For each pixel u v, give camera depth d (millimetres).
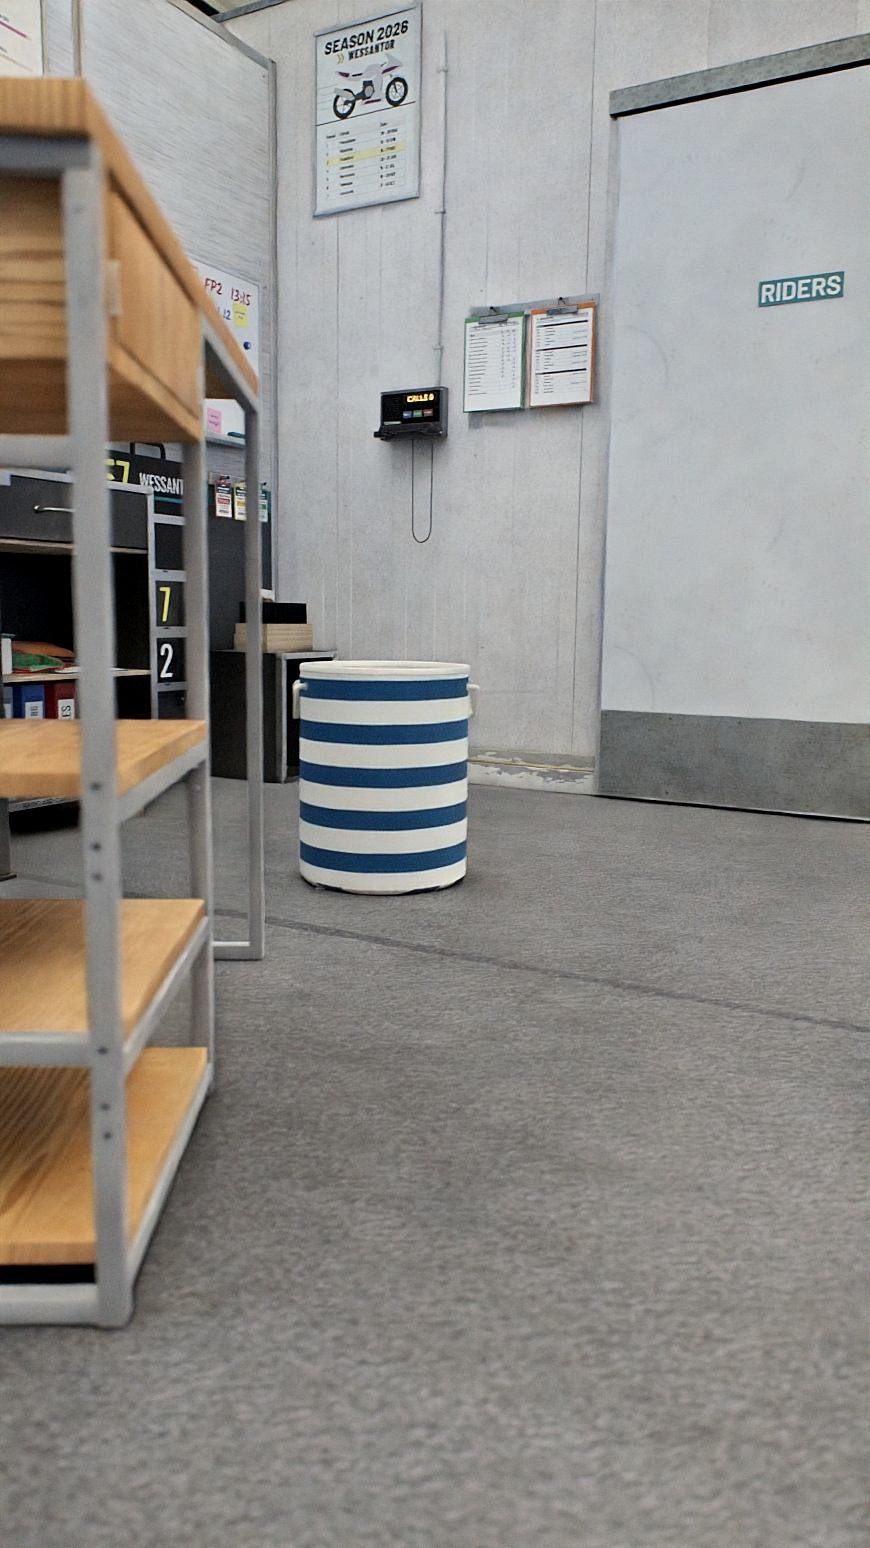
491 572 3887
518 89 3639
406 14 3794
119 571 3236
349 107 3941
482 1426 835
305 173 4070
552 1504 763
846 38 3079
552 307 3634
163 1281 1009
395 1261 1045
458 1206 1144
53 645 3280
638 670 3591
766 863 2762
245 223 4004
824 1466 800
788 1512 759
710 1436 828
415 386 3949
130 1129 1164
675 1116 1357
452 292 3838
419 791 2370
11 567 3216
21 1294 946
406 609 4074
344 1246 1069
